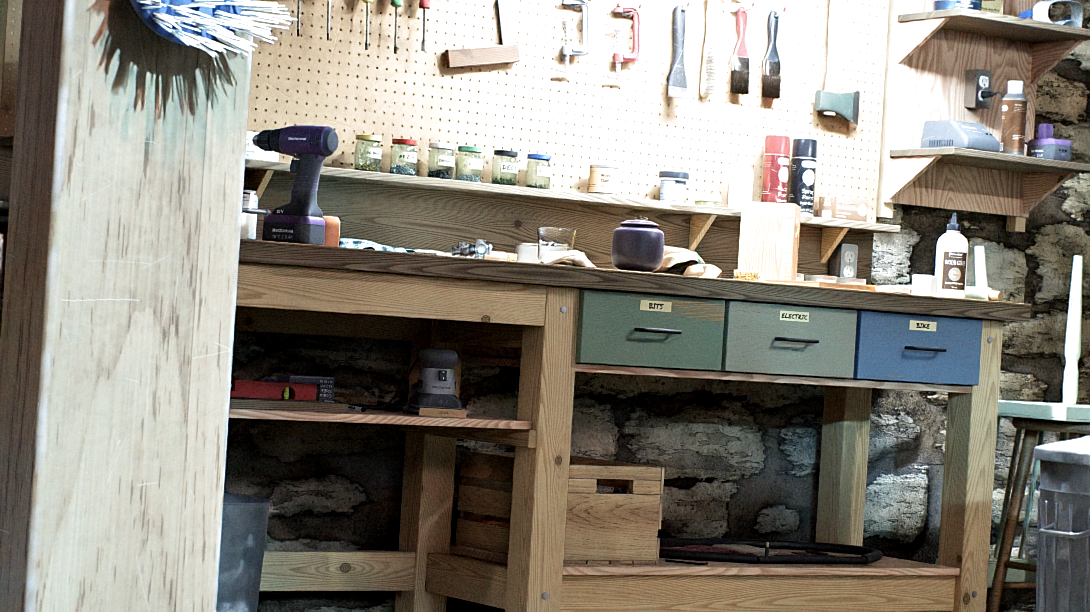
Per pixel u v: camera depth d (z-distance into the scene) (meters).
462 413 5.450
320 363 5.890
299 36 5.760
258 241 5.050
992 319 6.194
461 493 5.948
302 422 5.848
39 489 0.764
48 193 0.768
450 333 5.850
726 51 6.436
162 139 0.783
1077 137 7.211
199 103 0.790
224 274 0.796
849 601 6.006
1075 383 6.675
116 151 0.775
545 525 5.496
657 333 5.627
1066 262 7.196
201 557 0.794
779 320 5.818
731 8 6.442
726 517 6.549
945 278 6.212
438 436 5.890
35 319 0.770
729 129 6.448
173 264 0.786
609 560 5.667
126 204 0.777
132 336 0.779
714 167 6.424
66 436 0.768
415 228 5.945
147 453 0.783
